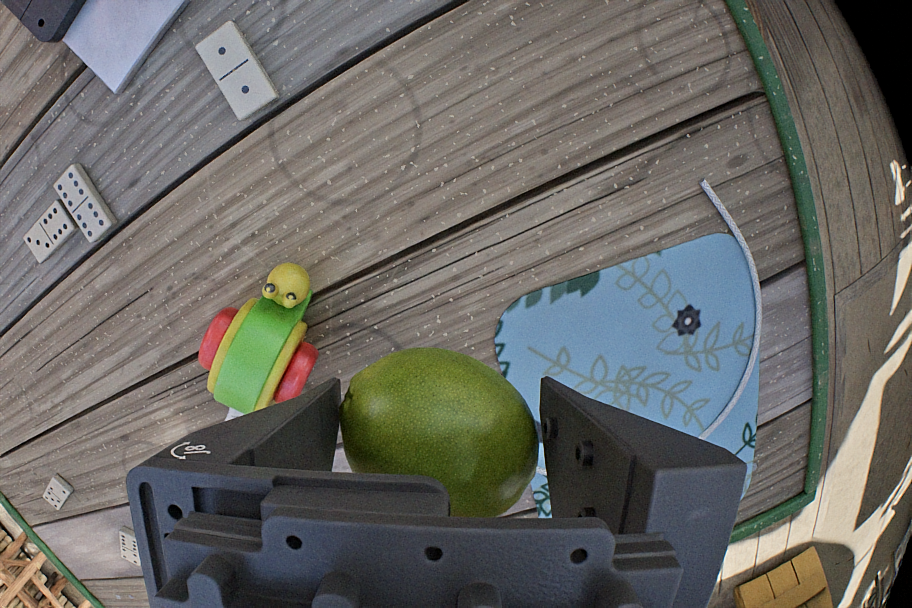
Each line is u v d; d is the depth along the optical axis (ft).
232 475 0.263
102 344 1.178
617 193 0.659
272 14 0.708
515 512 1.006
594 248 0.713
